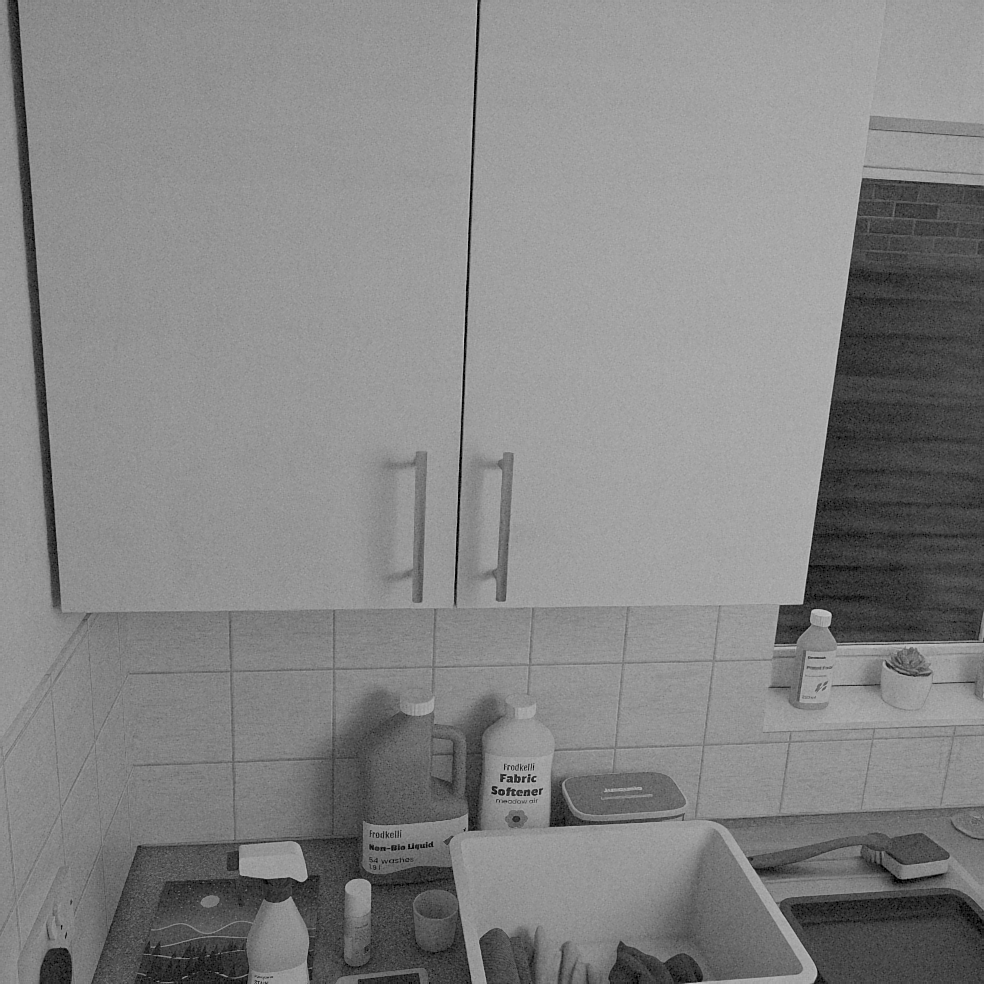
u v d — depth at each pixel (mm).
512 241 994
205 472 1009
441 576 1079
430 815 1375
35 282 968
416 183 965
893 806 1646
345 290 982
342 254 972
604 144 983
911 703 1638
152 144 920
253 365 988
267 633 1396
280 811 1473
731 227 1025
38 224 923
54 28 883
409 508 1053
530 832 1254
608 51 960
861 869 1491
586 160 984
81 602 1025
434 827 1381
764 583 1142
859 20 989
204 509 1019
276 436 1010
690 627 1497
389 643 1428
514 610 1445
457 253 989
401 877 1391
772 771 1590
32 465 963
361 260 977
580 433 1060
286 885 1091
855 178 1031
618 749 1535
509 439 1049
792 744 1582
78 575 1017
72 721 1092
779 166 1016
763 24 976
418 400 1023
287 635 1401
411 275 988
